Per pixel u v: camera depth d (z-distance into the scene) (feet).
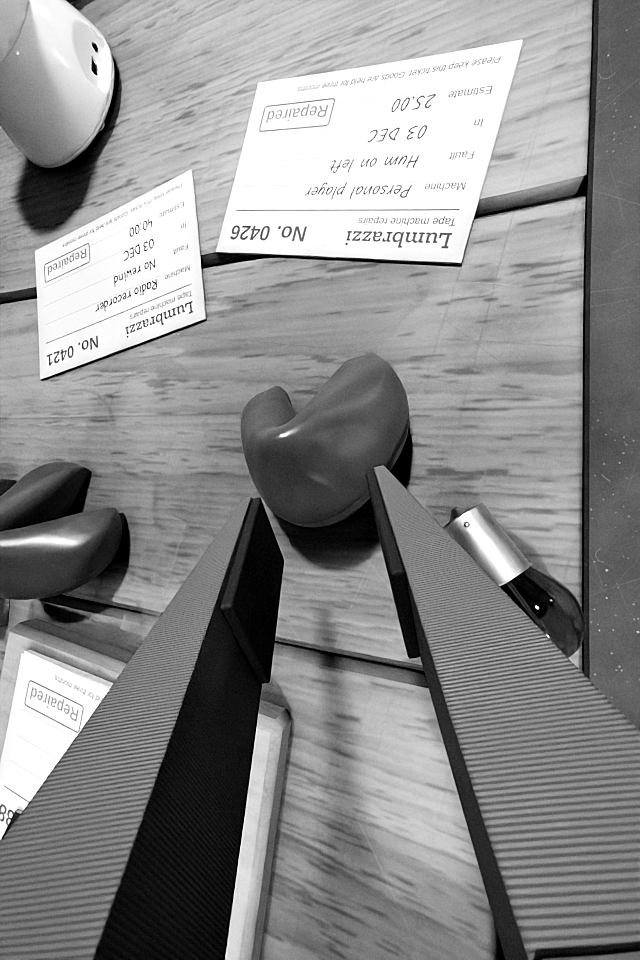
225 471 0.504
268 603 0.233
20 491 0.514
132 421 0.568
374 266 0.457
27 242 0.690
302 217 0.492
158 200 0.583
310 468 0.329
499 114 0.417
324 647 0.440
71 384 0.621
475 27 0.438
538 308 0.390
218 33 0.572
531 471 0.379
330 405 0.334
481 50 0.430
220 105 0.560
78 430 0.607
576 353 0.375
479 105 0.425
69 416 0.617
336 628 0.434
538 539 0.372
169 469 0.536
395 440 0.351
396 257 0.443
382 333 0.446
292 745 0.439
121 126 0.629
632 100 0.371
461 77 0.435
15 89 0.569
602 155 0.375
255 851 0.396
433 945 0.373
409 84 0.457
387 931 0.388
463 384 0.409
